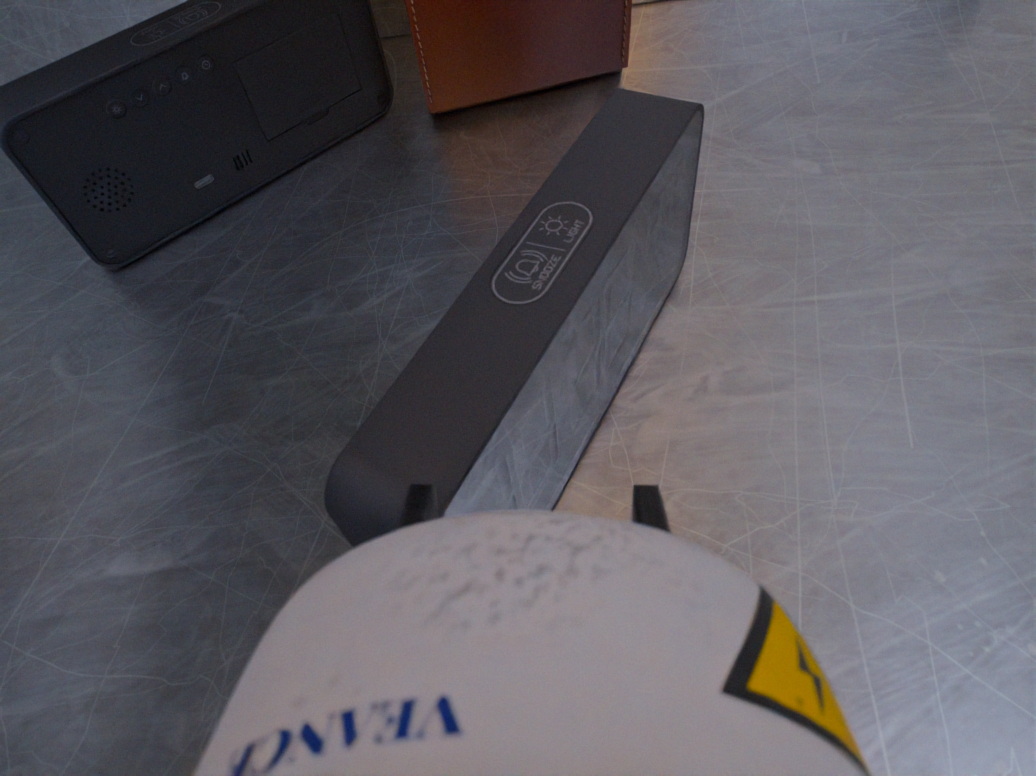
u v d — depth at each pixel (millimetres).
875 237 271
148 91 276
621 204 185
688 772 55
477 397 152
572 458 222
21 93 259
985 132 301
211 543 223
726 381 239
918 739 170
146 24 282
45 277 312
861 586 194
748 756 59
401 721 59
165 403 260
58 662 206
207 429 251
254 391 259
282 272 296
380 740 58
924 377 231
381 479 143
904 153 298
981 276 254
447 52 318
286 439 245
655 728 59
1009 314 243
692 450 224
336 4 308
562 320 164
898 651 183
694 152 228
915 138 303
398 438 148
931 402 225
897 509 205
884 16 363
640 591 74
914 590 191
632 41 376
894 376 233
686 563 81
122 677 201
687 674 65
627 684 62
